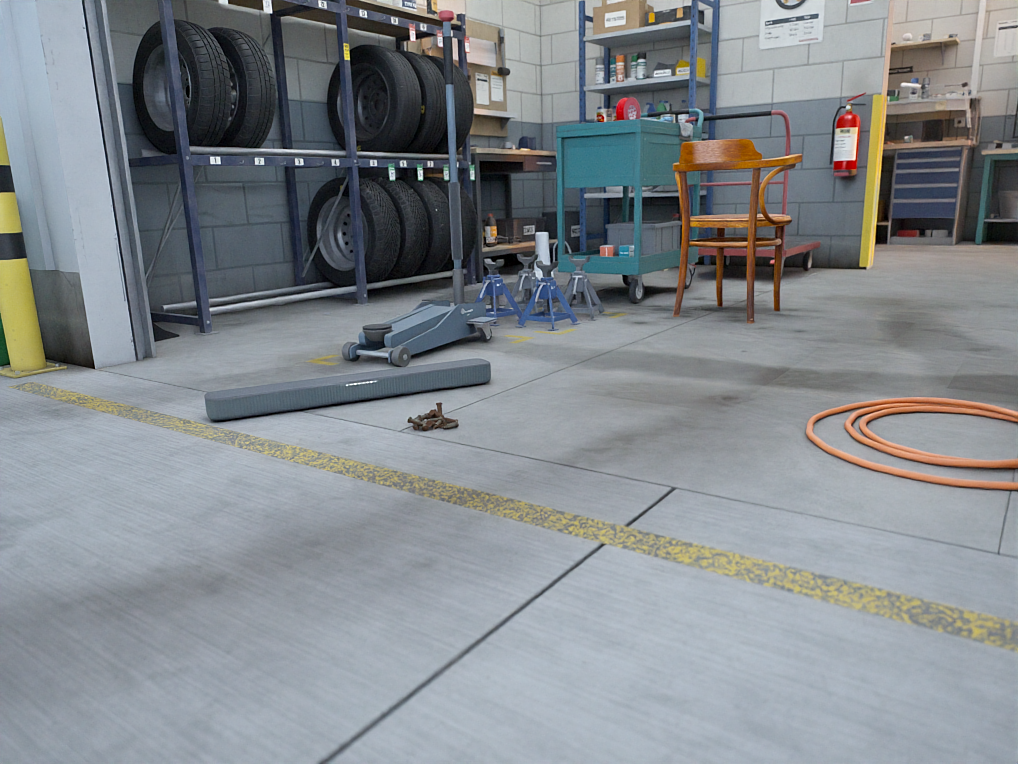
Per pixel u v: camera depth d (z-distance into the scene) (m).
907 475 1.551
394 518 1.438
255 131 3.551
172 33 3.195
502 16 5.852
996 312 3.438
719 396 2.203
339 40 3.936
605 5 5.553
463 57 4.690
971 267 5.199
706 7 5.487
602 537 1.332
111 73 2.739
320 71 4.529
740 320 3.430
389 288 5.000
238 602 1.154
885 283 4.520
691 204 5.438
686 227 3.472
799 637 1.023
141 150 3.495
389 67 4.180
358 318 3.808
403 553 1.296
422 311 3.023
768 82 5.358
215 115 3.339
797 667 0.959
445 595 1.157
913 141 7.461
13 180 2.871
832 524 1.357
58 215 2.734
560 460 1.720
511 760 0.817
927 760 0.799
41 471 1.750
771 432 1.870
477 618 1.091
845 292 4.201
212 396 2.092
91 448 1.904
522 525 1.391
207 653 1.027
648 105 5.788
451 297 4.438
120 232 2.832
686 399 2.183
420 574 1.223
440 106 4.424
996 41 6.937
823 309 3.660
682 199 3.449
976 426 1.869
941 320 3.284
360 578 1.216
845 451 1.723
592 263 4.042
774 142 5.420
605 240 6.298
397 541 1.342
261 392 2.119
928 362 2.537
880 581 1.159
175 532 1.405
